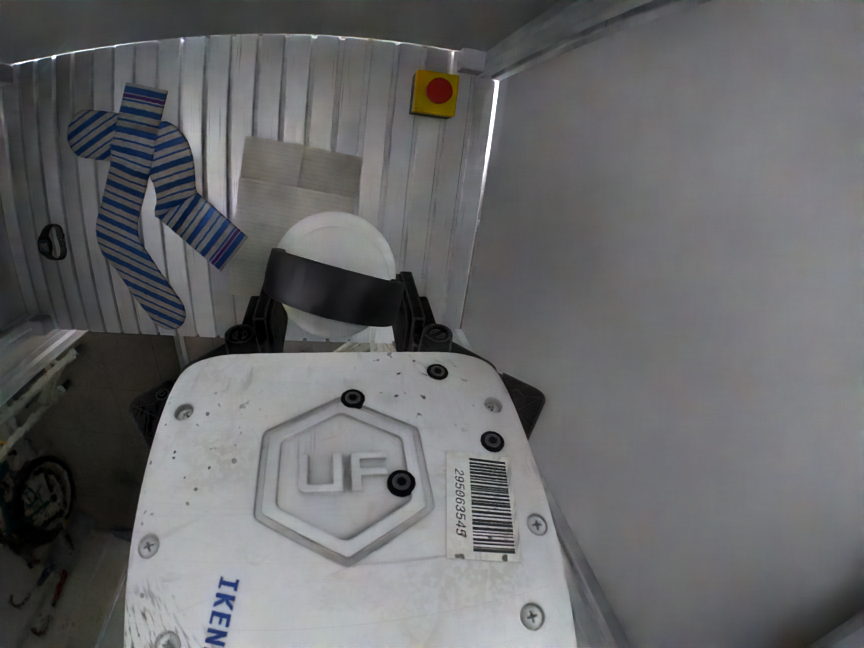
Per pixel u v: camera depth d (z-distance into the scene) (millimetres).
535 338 452
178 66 471
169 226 583
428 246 690
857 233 105
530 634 52
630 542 250
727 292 188
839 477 107
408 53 523
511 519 71
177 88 487
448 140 597
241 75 499
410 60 529
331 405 91
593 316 335
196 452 74
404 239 678
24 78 405
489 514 71
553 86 391
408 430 86
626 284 289
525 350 478
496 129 580
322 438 82
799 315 139
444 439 86
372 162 598
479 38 454
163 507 62
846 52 92
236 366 96
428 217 654
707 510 185
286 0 352
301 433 83
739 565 151
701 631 161
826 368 122
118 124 484
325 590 55
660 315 249
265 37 478
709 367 200
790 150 135
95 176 520
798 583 112
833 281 119
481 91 565
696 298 214
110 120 480
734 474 170
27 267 557
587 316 345
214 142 539
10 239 522
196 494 66
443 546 64
